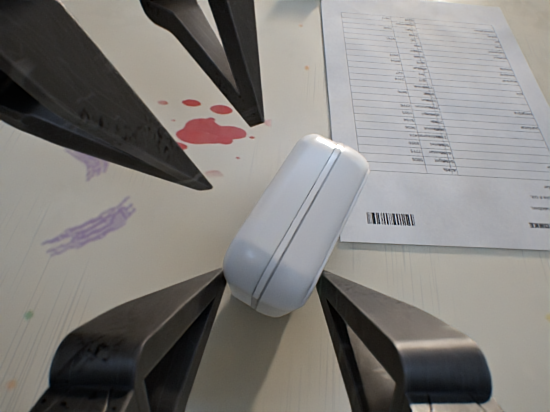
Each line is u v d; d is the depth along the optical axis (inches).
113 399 2.43
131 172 8.37
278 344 6.76
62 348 2.59
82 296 6.91
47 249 7.31
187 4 5.10
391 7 12.51
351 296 3.90
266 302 4.36
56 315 6.70
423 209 8.47
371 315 3.27
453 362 2.53
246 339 6.76
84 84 2.89
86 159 8.42
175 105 9.51
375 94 10.28
